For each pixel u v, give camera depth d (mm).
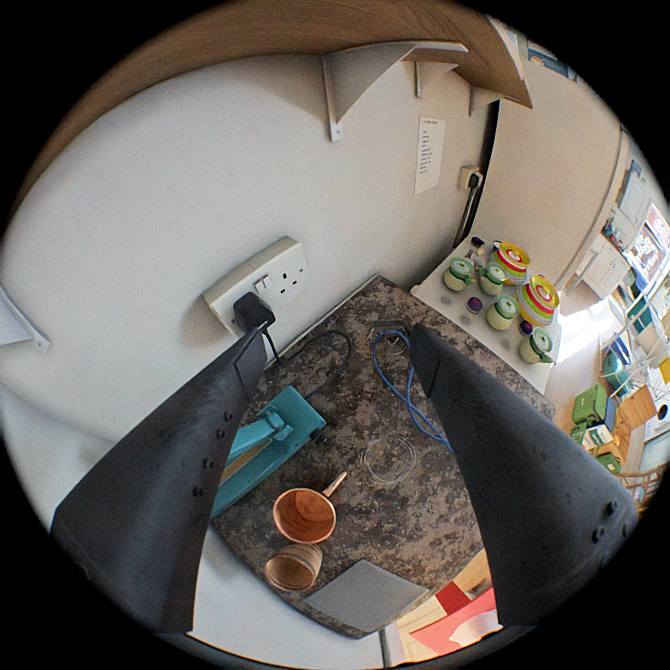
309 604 155
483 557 584
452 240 922
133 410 216
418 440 330
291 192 238
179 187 136
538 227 549
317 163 230
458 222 834
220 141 131
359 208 349
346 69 108
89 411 141
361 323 468
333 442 342
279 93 122
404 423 349
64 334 90
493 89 182
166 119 72
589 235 350
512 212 610
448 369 62
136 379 205
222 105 99
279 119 151
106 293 128
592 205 264
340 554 228
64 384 97
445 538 222
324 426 359
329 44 62
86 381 131
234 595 118
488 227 756
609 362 943
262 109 129
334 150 230
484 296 561
